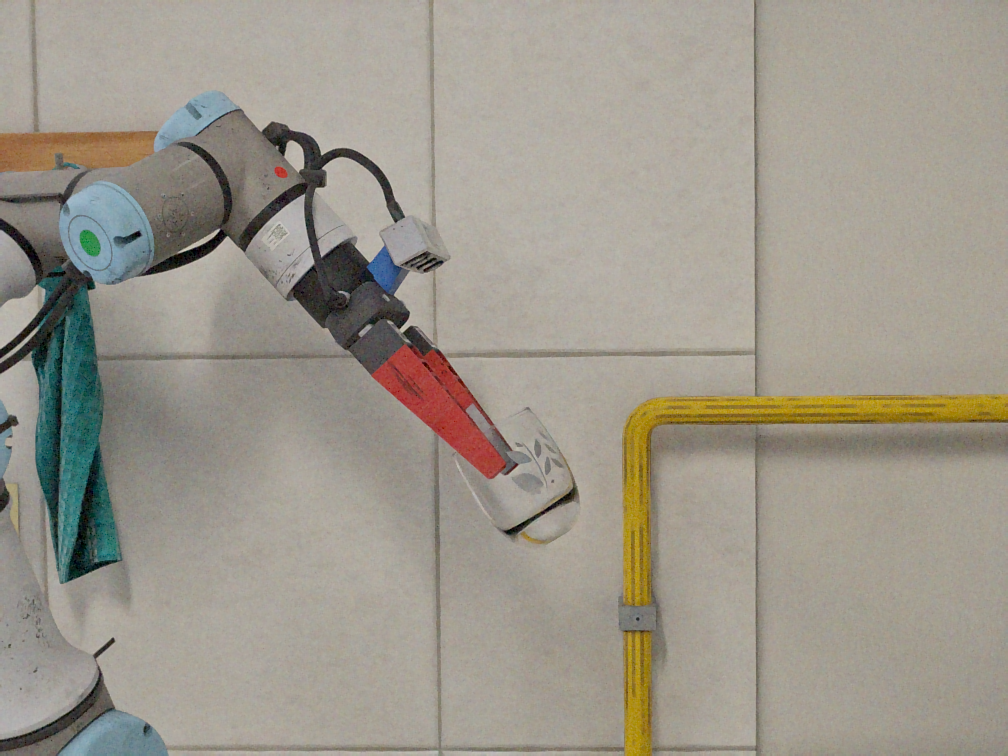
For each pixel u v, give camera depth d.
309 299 1.380
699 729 1.603
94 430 1.547
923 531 1.595
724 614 1.597
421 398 1.331
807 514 1.598
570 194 1.584
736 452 1.590
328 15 1.584
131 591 1.616
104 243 1.308
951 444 1.590
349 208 1.592
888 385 1.590
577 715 1.606
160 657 1.618
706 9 1.572
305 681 1.614
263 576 1.611
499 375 1.594
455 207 1.588
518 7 1.578
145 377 1.606
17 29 1.595
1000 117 1.575
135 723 1.300
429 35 1.582
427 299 1.593
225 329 1.601
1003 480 1.590
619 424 1.592
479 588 1.604
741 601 1.596
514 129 1.583
